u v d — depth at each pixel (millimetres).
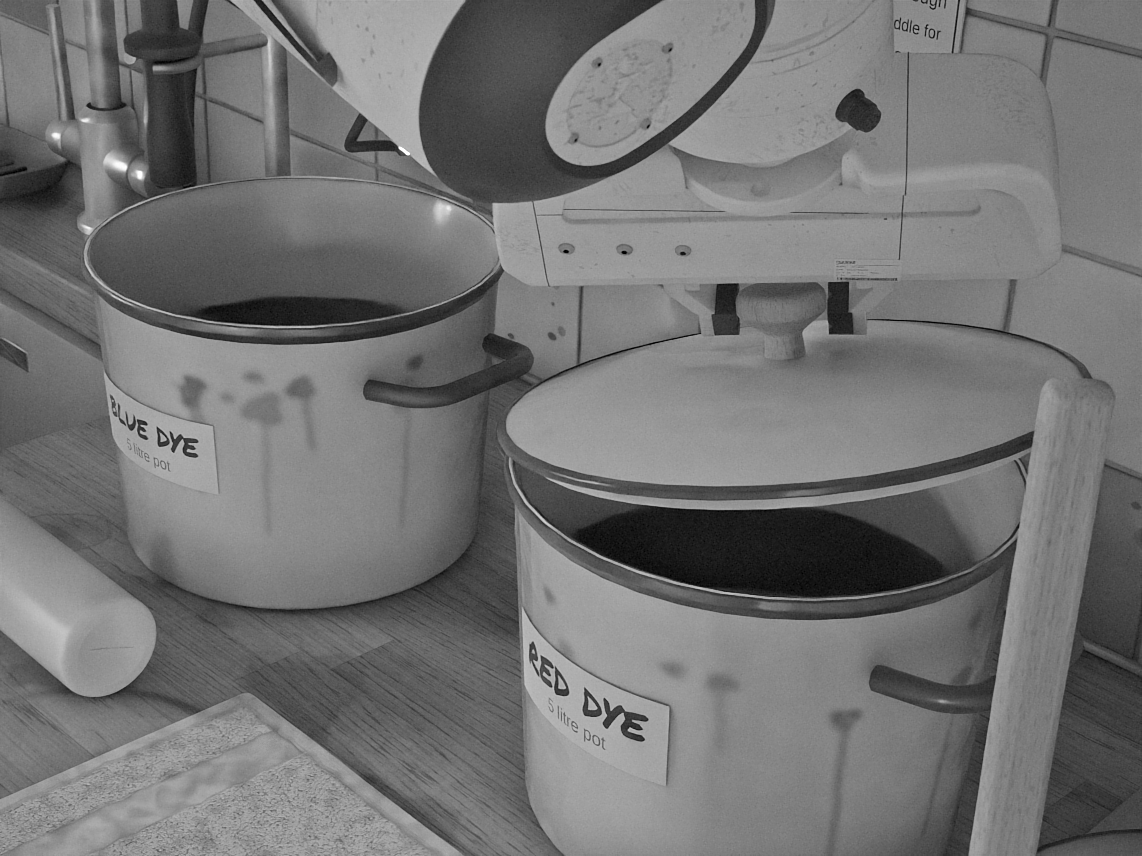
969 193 654
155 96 1261
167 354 960
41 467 1155
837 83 587
